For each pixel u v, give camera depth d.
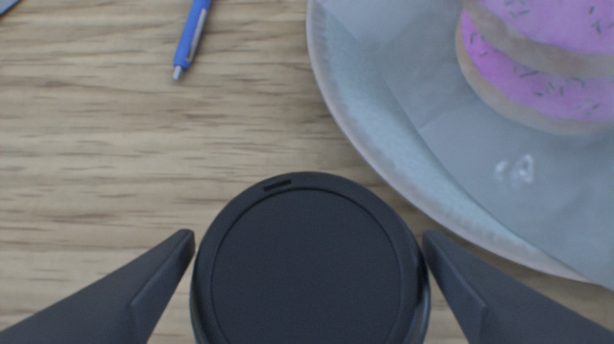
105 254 0.228
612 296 0.203
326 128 0.247
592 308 0.202
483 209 0.180
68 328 0.076
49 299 0.221
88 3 0.295
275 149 0.244
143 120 0.257
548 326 0.077
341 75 0.206
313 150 0.242
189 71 0.268
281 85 0.260
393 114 0.206
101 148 0.252
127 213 0.235
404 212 0.225
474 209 0.180
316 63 0.204
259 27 0.277
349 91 0.203
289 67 0.264
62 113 0.262
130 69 0.271
